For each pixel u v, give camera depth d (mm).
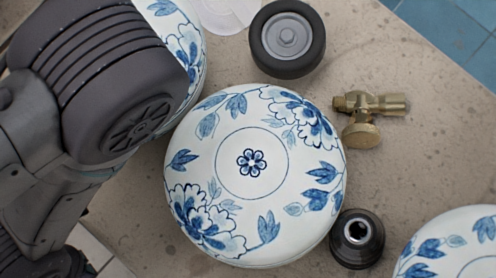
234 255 780
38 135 630
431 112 878
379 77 889
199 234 784
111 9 639
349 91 874
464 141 870
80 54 623
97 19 631
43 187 738
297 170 774
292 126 786
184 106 828
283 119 788
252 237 773
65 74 624
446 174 864
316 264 855
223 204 774
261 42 860
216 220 776
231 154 779
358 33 900
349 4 907
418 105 880
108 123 625
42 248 789
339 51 897
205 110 802
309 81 893
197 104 815
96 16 632
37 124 628
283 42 861
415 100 882
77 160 647
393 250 852
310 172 777
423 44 893
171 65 637
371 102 868
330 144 790
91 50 625
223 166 778
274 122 785
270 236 773
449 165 866
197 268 862
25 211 762
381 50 895
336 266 853
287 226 772
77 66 622
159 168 885
